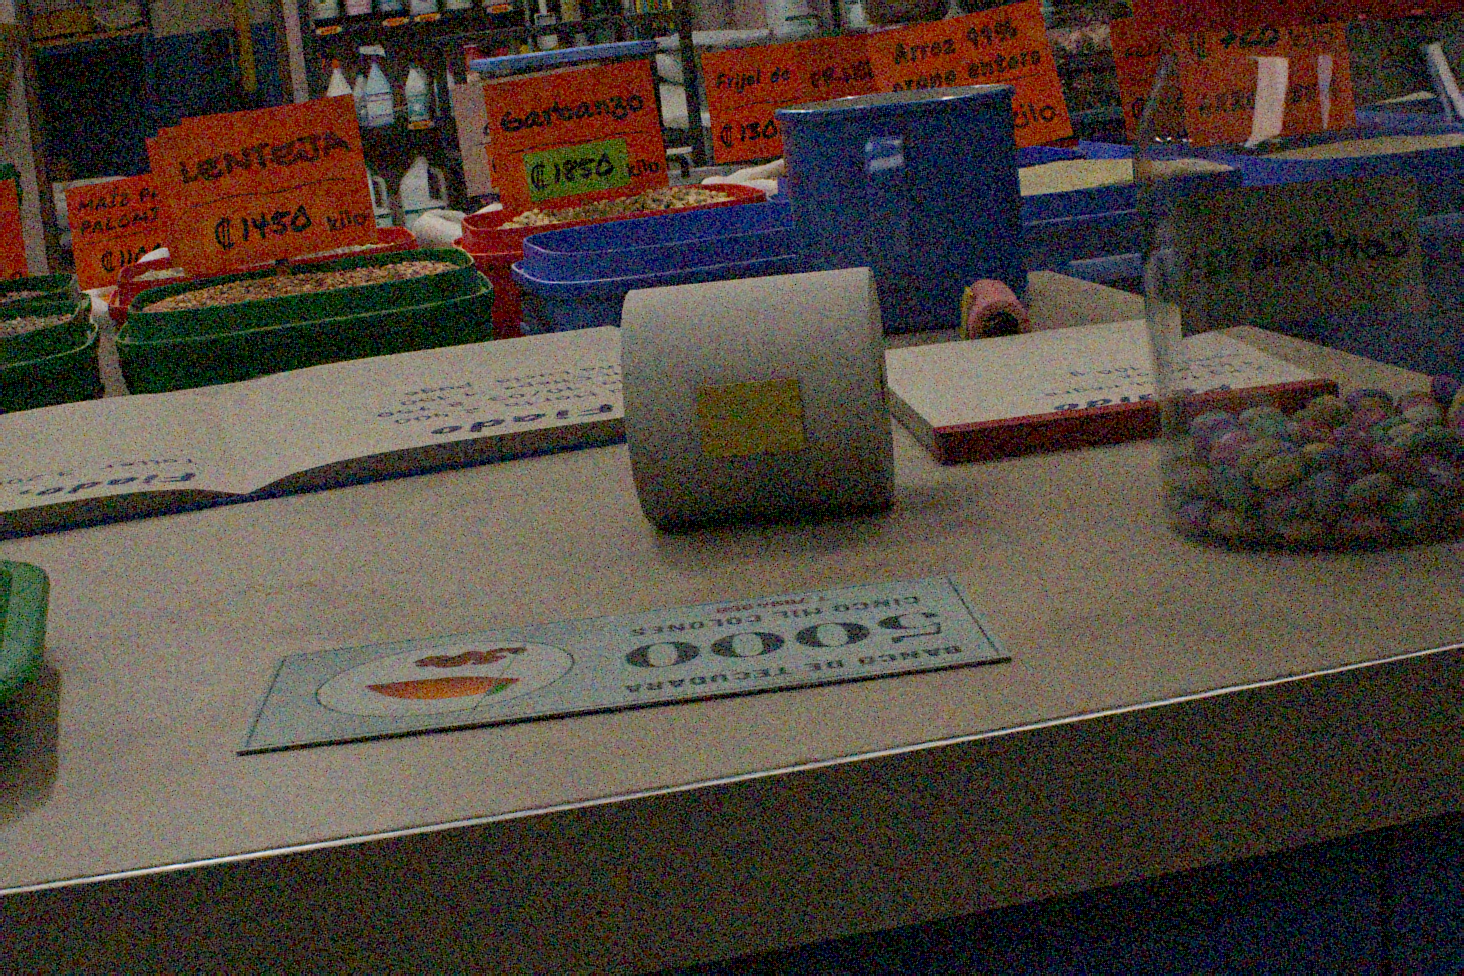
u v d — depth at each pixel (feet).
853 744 1.295
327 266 8.245
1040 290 3.013
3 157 26.347
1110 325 2.487
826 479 1.810
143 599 1.838
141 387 7.269
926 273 2.753
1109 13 13.318
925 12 13.105
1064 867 1.310
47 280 9.224
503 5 26.037
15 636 1.497
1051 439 2.008
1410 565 1.517
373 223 8.115
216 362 7.186
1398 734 1.339
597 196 9.544
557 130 9.486
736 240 7.462
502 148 9.446
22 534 2.146
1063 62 12.090
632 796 1.255
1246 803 1.326
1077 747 1.300
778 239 7.490
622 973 1.269
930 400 2.164
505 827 1.243
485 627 1.638
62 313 8.009
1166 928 1.351
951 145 2.735
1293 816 1.334
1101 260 7.737
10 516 2.151
